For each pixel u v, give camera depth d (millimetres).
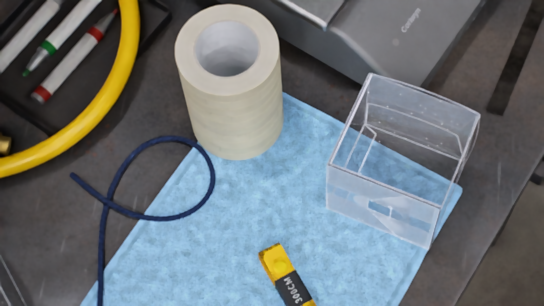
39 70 1046
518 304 1835
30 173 1005
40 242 976
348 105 1023
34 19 1054
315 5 948
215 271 955
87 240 975
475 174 989
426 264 955
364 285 945
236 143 964
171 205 982
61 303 952
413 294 944
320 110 1022
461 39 1049
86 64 1047
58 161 1009
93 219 984
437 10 1000
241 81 882
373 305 937
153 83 1040
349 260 955
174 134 1017
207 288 948
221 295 945
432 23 996
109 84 1003
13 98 1034
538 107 1015
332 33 964
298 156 998
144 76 1044
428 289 945
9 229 982
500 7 1062
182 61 892
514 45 1043
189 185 990
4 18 1077
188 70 888
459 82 1029
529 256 1870
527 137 1003
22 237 979
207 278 952
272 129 975
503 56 1039
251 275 952
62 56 1052
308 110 1018
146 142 1009
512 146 1000
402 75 978
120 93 1010
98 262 959
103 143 1015
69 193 995
